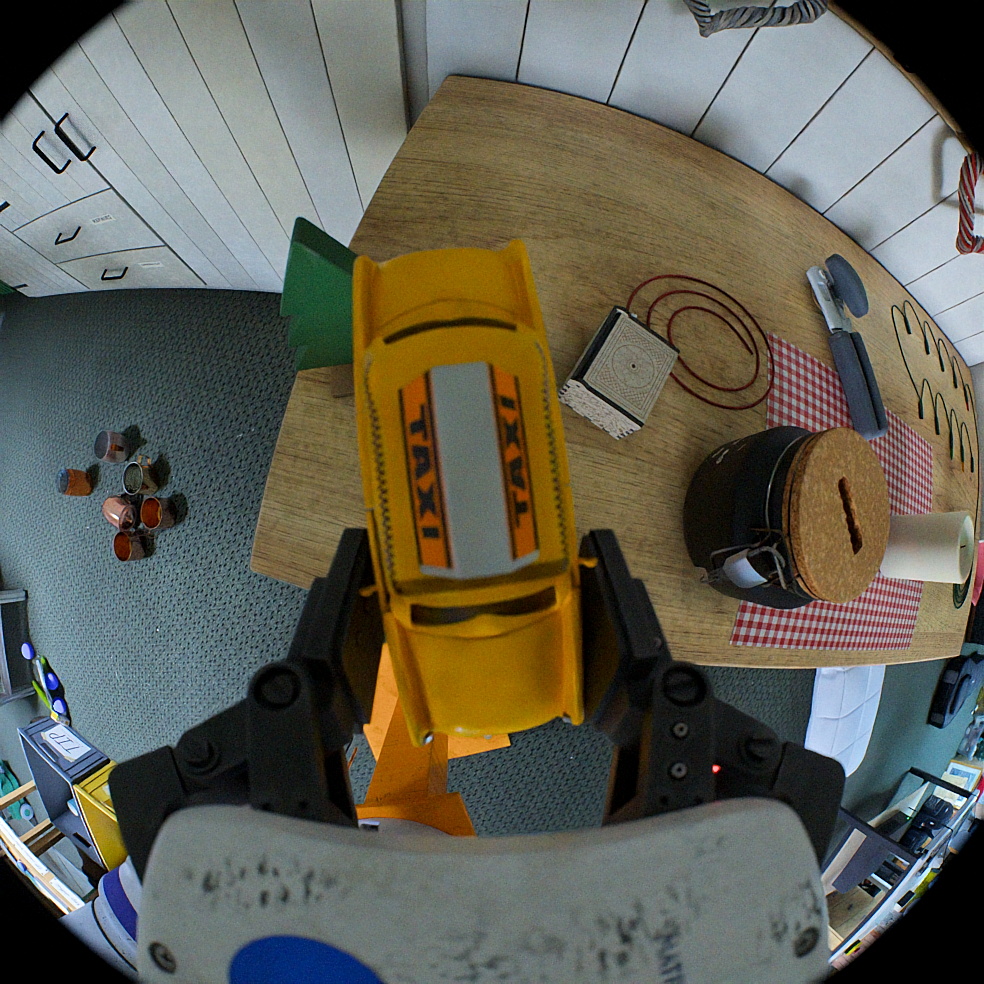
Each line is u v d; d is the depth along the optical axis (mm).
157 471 979
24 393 958
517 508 67
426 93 357
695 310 295
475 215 291
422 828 385
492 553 63
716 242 303
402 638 88
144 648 941
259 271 876
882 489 162
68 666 902
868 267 324
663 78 250
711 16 111
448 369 63
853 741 875
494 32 240
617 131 310
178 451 993
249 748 52
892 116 104
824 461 161
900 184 185
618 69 260
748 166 326
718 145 317
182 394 1004
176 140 372
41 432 958
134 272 857
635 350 245
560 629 91
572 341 286
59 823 581
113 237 641
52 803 618
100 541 955
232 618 970
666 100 282
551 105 308
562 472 77
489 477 63
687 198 306
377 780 556
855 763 863
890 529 276
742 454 214
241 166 477
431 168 293
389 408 73
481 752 979
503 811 966
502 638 84
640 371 244
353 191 562
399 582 74
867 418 270
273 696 62
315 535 268
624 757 72
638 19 181
